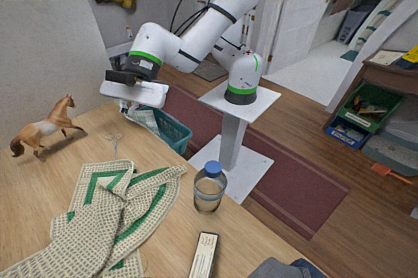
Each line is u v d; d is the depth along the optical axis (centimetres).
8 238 44.3
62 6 50.1
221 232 46.0
